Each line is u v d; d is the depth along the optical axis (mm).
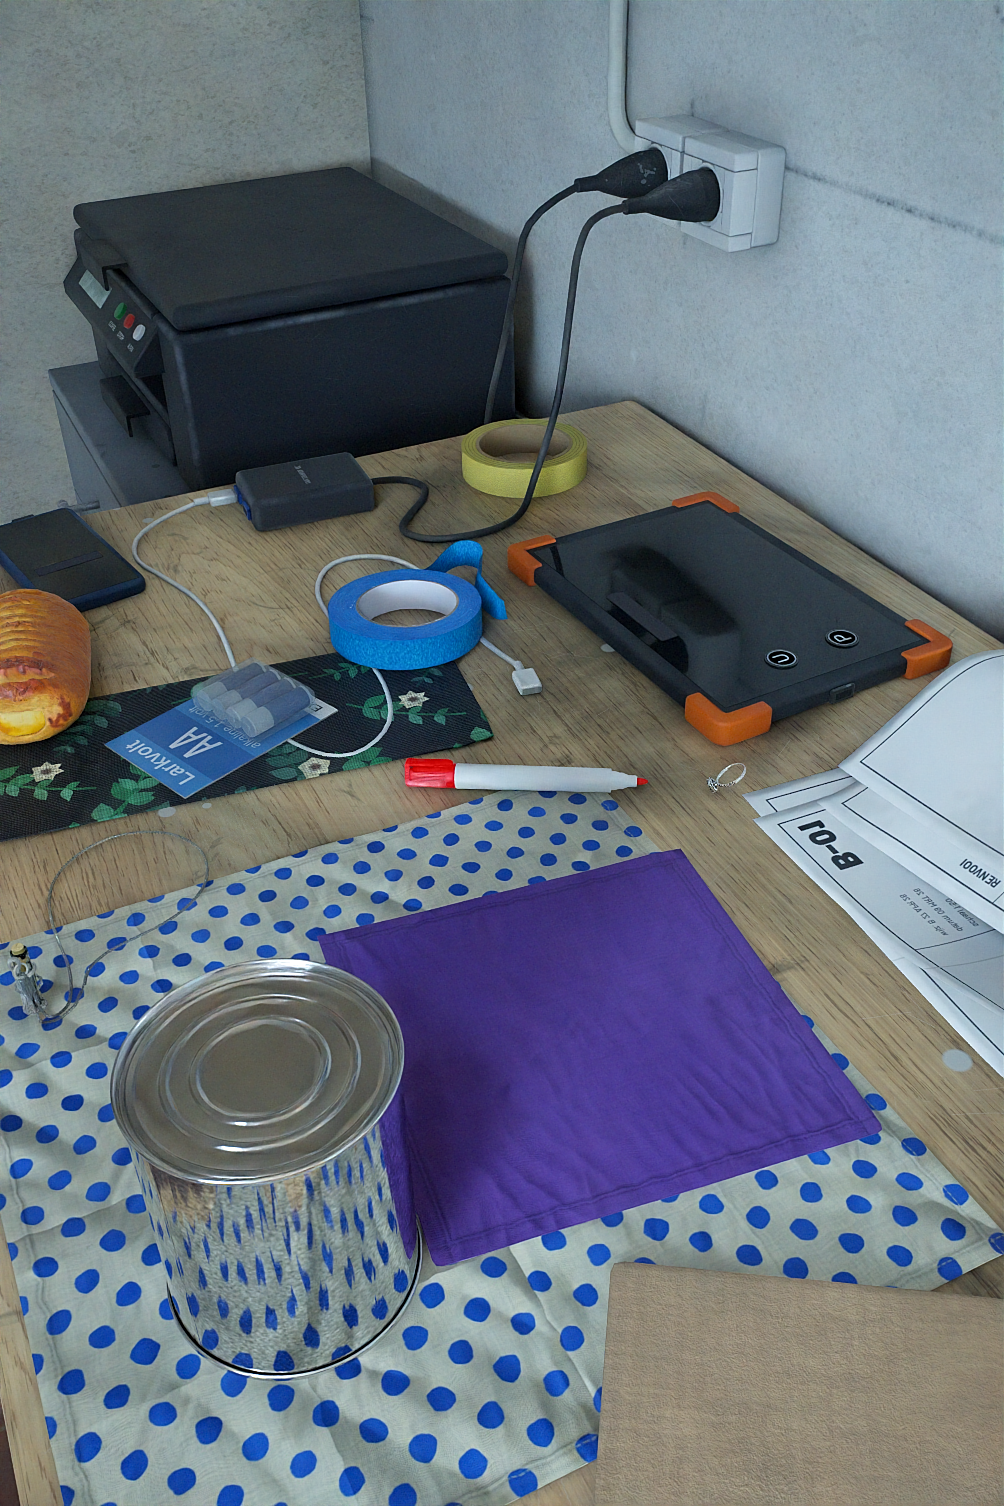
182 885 742
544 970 679
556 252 1375
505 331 1155
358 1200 472
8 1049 647
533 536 1066
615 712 867
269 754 834
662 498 1115
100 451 1470
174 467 1432
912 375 951
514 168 1409
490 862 750
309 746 840
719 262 1124
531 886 730
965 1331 514
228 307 1247
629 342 1292
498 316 1373
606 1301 533
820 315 1024
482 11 1379
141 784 813
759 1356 509
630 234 1238
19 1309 539
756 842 760
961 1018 649
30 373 1723
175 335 1248
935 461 954
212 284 1281
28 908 730
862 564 1016
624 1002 661
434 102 1541
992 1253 546
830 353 1026
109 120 1610
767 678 866
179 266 1330
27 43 1534
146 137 1637
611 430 1231
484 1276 543
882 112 908
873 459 1014
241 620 972
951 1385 495
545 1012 656
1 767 830
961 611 972
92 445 1487
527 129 1361
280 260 1338
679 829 771
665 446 1199
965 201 863
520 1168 583
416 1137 598
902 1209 564
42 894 739
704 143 1023
